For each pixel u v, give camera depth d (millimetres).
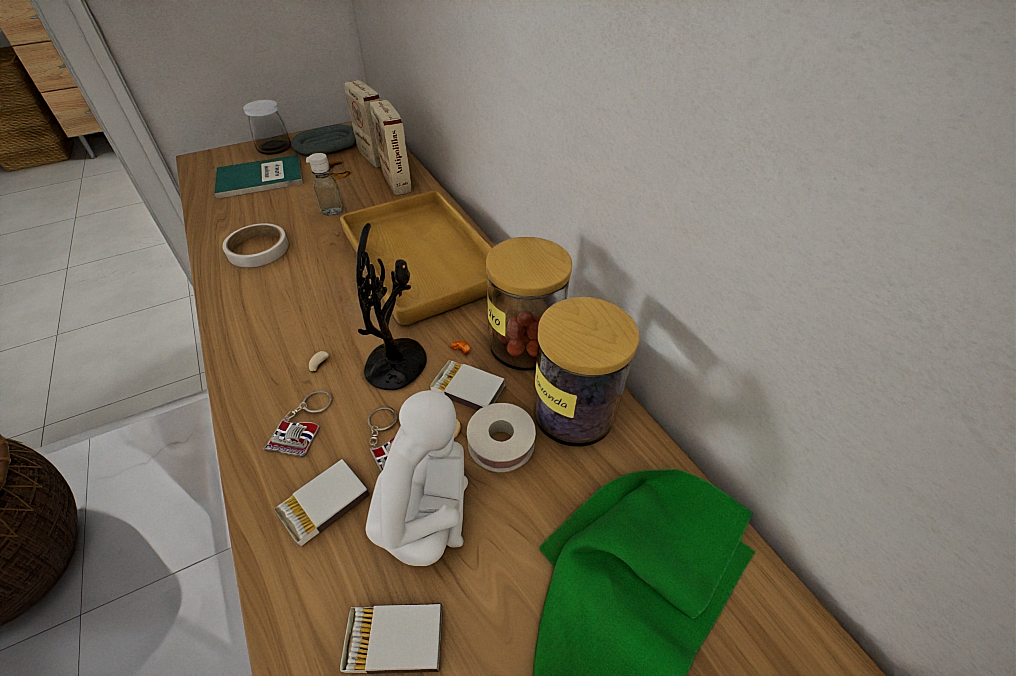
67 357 1639
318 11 1009
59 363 1620
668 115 383
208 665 1024
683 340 461
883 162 262
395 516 346
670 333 475
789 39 283
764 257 351
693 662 368
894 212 265
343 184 882
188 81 975
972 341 253
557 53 479
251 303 652
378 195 856
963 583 300
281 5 971
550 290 487
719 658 370
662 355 498
